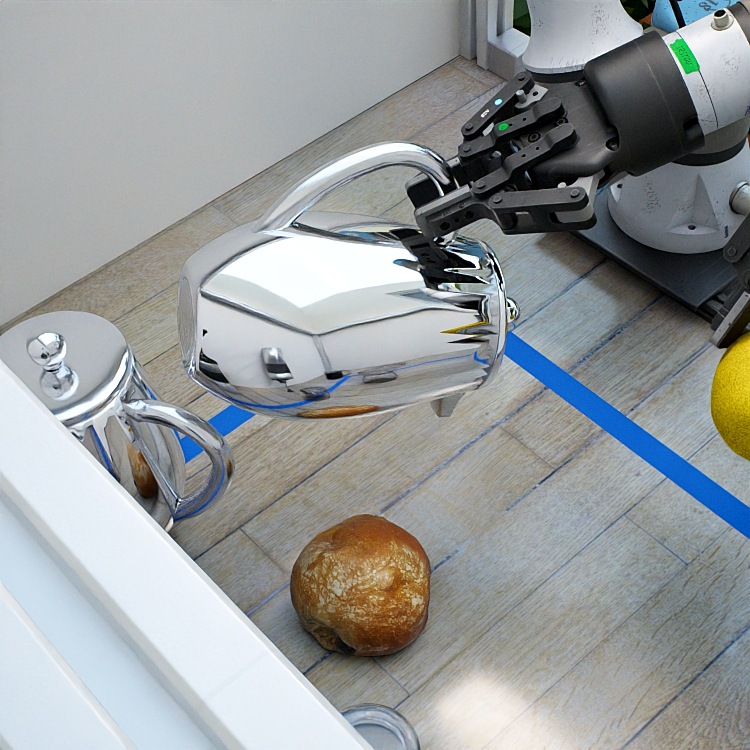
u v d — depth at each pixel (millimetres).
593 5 880
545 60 902
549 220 724
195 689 184
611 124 723
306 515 950
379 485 964
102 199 1099
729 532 918
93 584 197
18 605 196
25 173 1027
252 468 982
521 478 961
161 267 1139
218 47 1093
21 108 989
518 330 1063
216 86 1117
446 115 1262
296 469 979
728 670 846
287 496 962
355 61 1223
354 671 862
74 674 187
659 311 1068
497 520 937
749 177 1059
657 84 707
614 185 1105
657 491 946
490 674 854
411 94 1288
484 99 1276
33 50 967
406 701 845
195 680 184
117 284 1127
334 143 1242
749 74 706
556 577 902
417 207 758
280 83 1170
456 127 1248
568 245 1128
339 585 842
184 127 1118
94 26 993
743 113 726
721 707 829
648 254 1077
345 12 1176
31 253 1078
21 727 181
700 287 1047
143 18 1021
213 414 1021
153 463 837
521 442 984
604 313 1070
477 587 900
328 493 962
